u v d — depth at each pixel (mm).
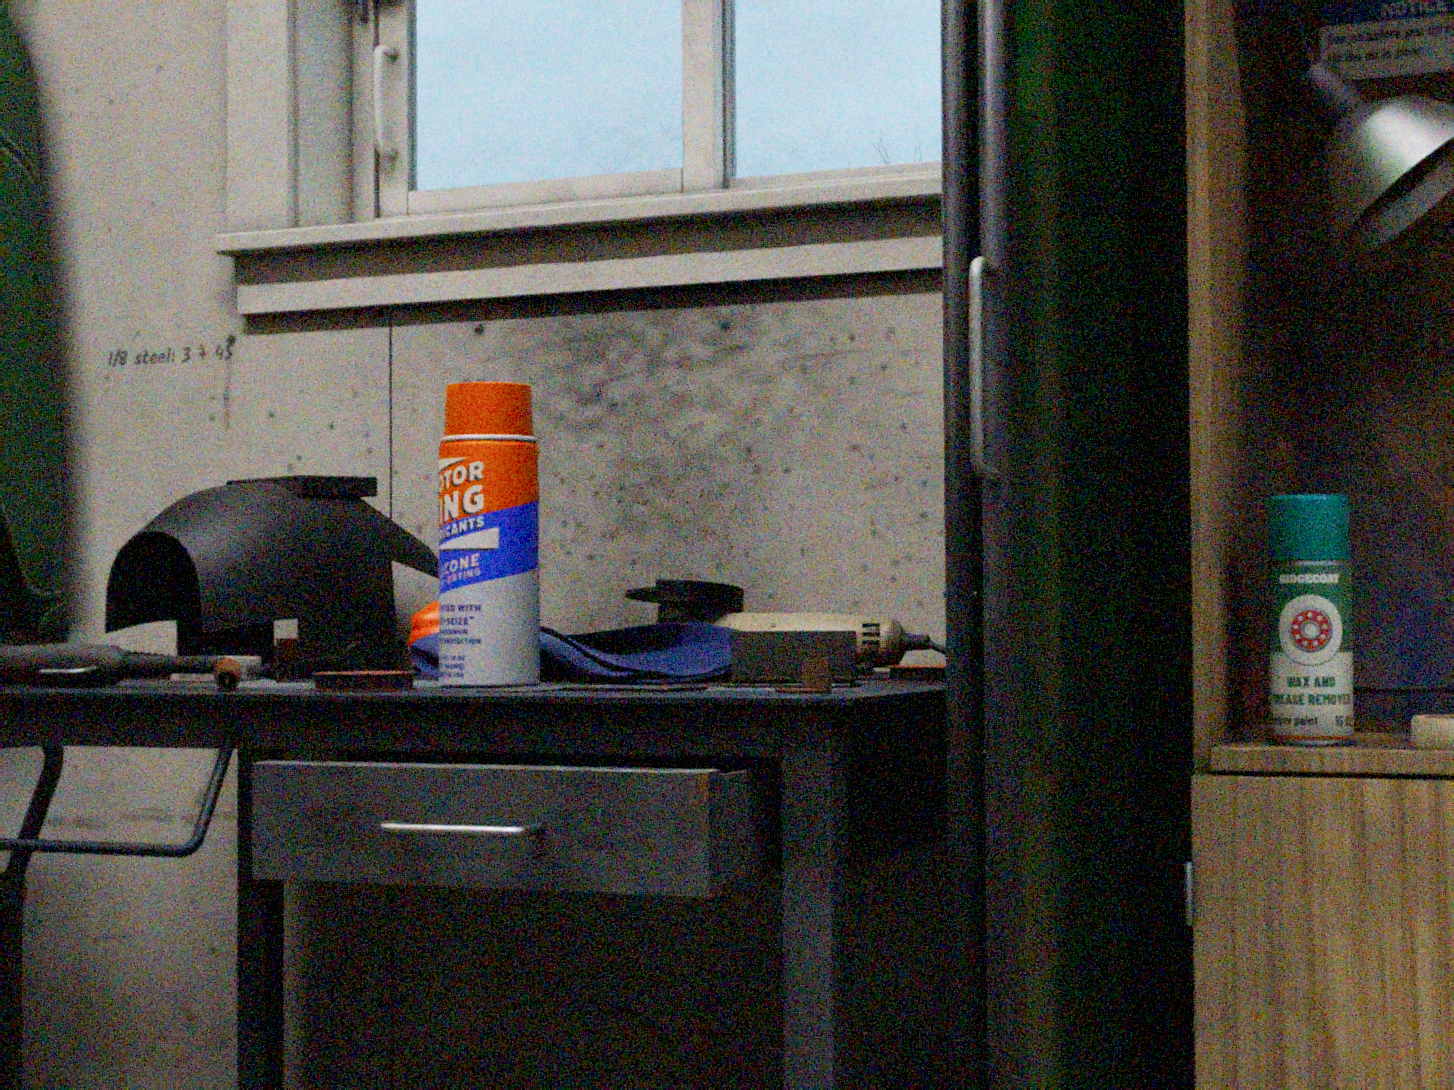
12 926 2729
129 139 2858
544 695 1731
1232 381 1996
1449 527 2114
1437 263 2124
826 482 2495
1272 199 2176
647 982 2562
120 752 2840
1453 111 1938
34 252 2837
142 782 2827
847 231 2475
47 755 2684
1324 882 1852
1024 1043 1653
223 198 2803
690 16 2700
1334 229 1967
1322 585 1899
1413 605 2124
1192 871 1889
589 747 1751
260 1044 2635
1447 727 1834
